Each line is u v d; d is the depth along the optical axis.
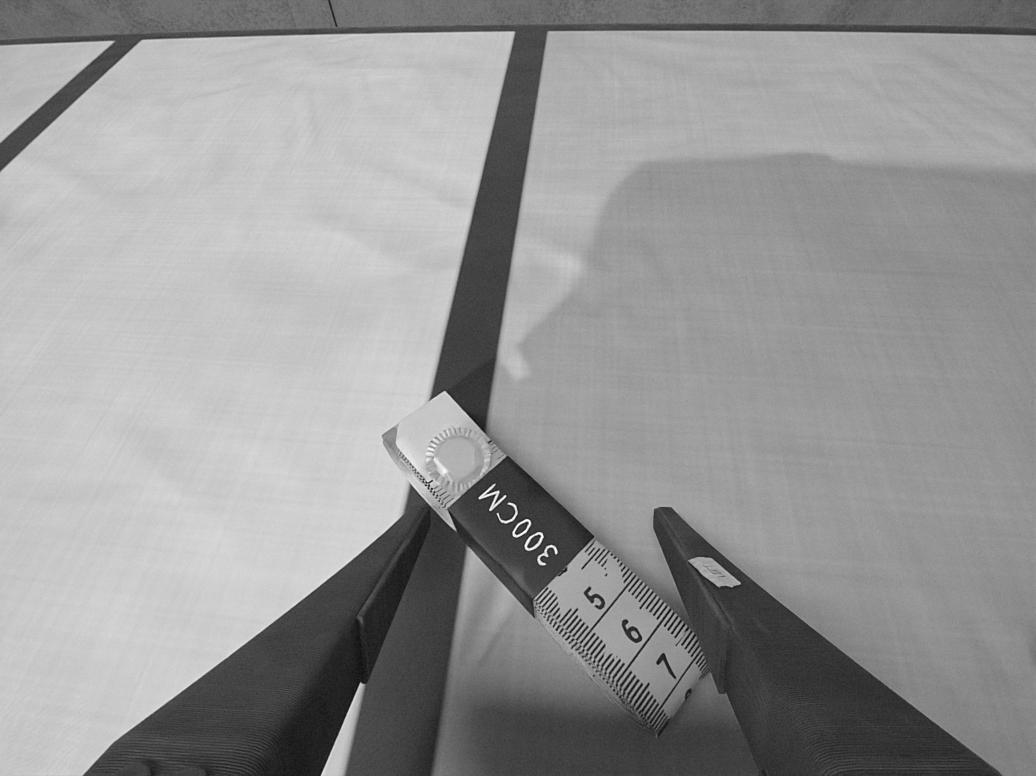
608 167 0.245
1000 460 0.155
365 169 0.254
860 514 0.148
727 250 0.210
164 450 0.172
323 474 0.164
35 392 0.188
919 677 0.125
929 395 0.168
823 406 0.168
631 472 0.159
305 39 0.340
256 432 0.174
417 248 0.220
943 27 0.309
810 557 0.142
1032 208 0.216
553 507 0.132
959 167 0.233
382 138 0.269
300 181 0.251
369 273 0.213
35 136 0.291
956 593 0.135
